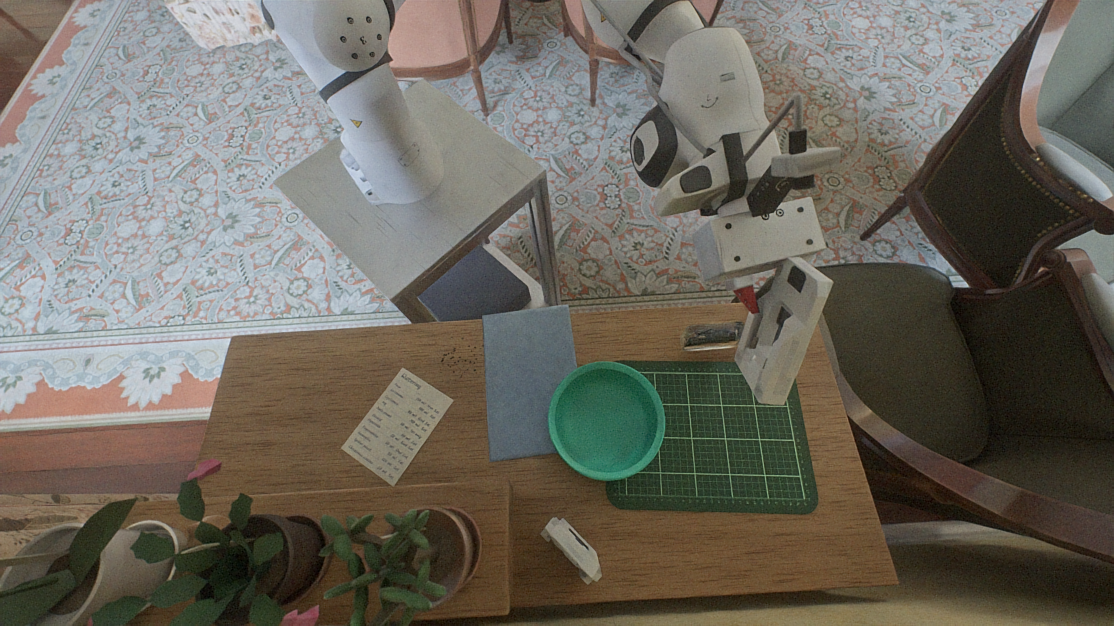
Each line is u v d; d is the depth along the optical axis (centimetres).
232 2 202.8
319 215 81.0
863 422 73.7
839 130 184.7
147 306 162.0
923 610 51.8
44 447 142.7
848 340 102.2
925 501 64.8
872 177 174.2
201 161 190.3
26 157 195.0
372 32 50.0
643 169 51.5
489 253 136.9
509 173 83.5
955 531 106.6
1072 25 102.4
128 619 35.7
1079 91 120.8
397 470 63.4
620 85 200.2
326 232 79.4
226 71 213.7
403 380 68.9
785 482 60.9
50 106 208.0
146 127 200.0
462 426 65.8
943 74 195.8
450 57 163.1
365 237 78.7
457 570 42.3
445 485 52.2
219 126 198.6
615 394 65.6
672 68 44.9
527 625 55.4
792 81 197.3
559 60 208.4
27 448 142.8
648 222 169.3
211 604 38.6
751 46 207.6
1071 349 85.7
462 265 135.5
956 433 94.6
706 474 61.6
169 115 202.6
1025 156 99.7
